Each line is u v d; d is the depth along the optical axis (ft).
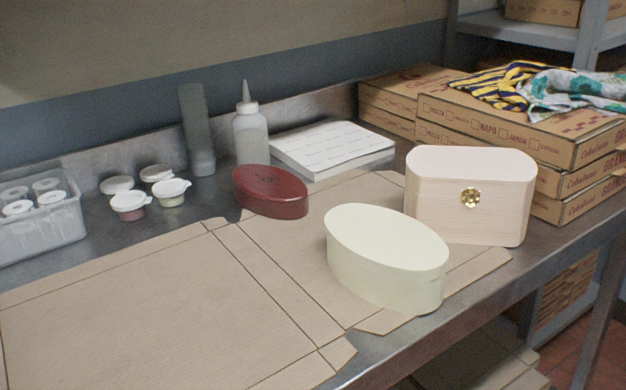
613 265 3.511
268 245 2.640
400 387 4.072
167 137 3.367
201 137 3.513
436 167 2.506
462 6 4.707
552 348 5.682
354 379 1.863
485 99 2.959
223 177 3.394
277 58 3.775
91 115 3.160
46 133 3.050
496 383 4.058
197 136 3.492
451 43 4.579
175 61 3.337
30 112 2.956
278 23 3.668
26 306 2.307
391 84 3.955
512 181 2.346
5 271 2.571
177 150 3.445
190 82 3.452
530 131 2.623
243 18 3.497
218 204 3.071
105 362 1.984
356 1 3.992
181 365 1.950
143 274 2.474
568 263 2.618
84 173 3.141
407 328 2.074
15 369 1.976
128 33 3.102
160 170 3.282
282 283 2.358
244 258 2.549
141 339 2.084
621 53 5.041
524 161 2.516
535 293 4.645
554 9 4.028
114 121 3.256
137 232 2.836
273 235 2.722
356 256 2.139
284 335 2.063
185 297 2.305
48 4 2.802
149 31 3.169
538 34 3.855
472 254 2.482
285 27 3.714
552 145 2.543
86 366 1.970
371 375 1.912
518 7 4.285
